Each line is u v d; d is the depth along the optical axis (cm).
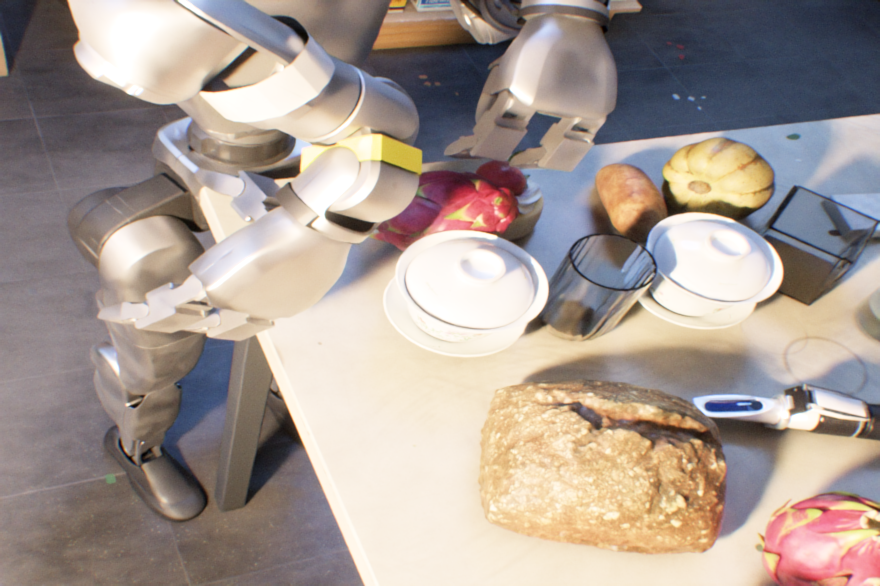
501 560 69.3
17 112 192.6
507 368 80.0
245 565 144.2
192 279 62.3
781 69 250.4
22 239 173.7
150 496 146.0
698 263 79.7
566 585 69.1
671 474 67.1
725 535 73.9
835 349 87.9
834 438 81.6
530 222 87.2
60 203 180.3
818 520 65.5
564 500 66.3
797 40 260.3
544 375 80.2
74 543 141.7
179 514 145.4
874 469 80.4
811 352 87.2
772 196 92.0
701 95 237.2
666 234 82.2
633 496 66.4
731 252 80.5
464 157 77.8
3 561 138.3
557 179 95.3
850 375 86.3
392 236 80.5
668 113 230.4
